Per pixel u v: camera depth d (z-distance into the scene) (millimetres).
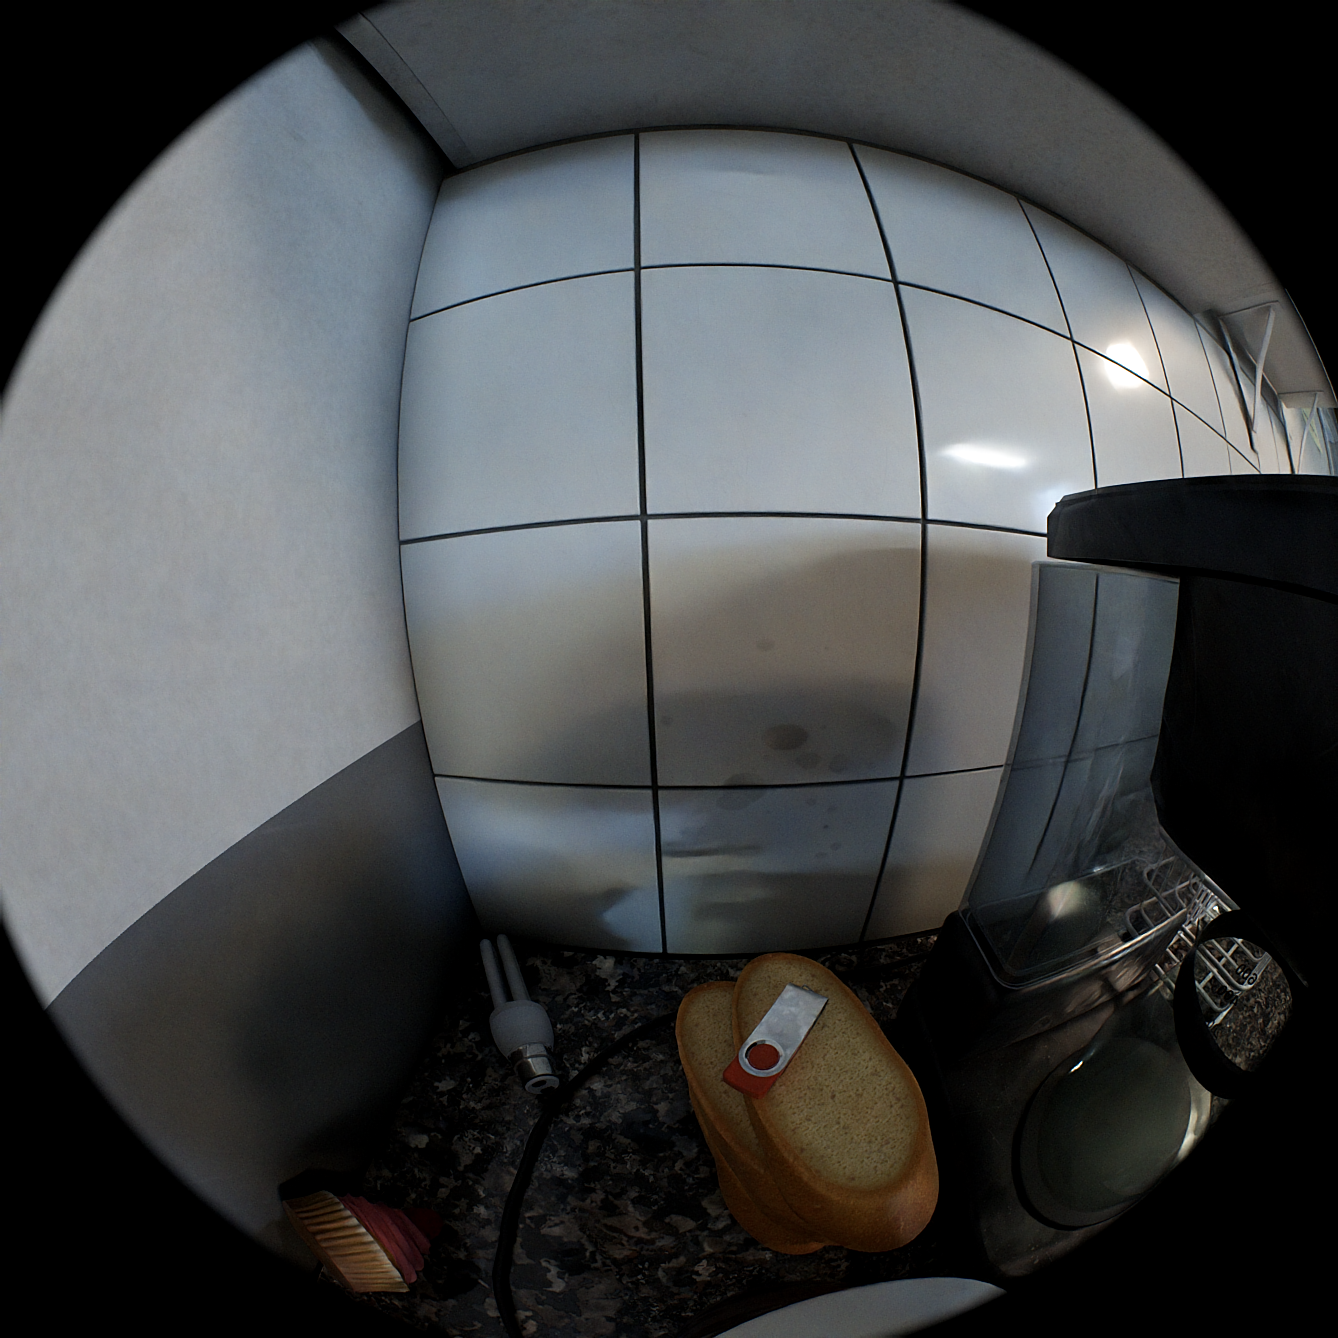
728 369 190
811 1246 50
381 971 168
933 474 194
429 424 205
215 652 103
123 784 55
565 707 237
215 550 100
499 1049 172
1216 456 145
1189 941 118
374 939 171
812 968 161
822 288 174
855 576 211
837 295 174
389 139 88
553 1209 83
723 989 173
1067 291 145
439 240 173
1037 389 172
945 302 166
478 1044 188
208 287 52
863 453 195
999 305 160
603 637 227
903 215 151
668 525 212
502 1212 75
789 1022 127
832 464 198
